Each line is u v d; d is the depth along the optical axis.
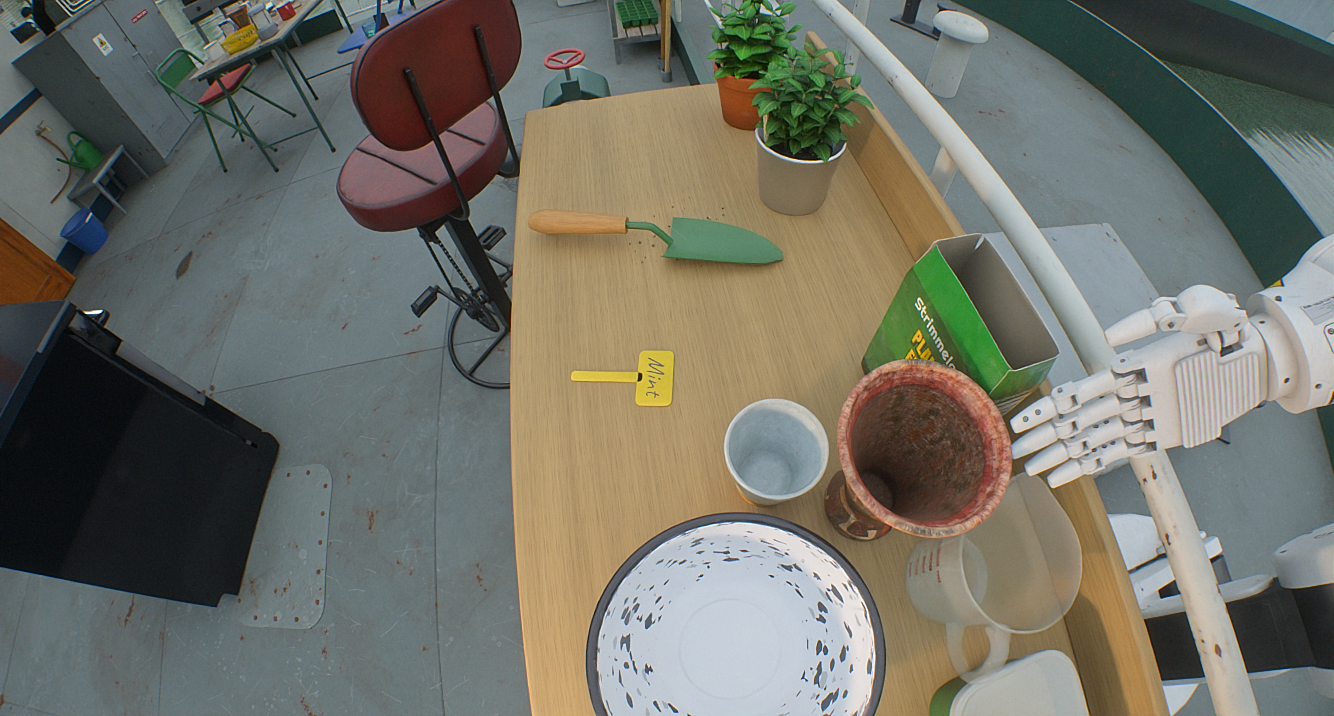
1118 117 2.271
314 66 2.912
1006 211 0.430
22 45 1.389
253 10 1.443
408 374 1.466
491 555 1.180
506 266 1.424
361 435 1.358
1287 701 0.736
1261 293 0.184
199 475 0.990
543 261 0.577
